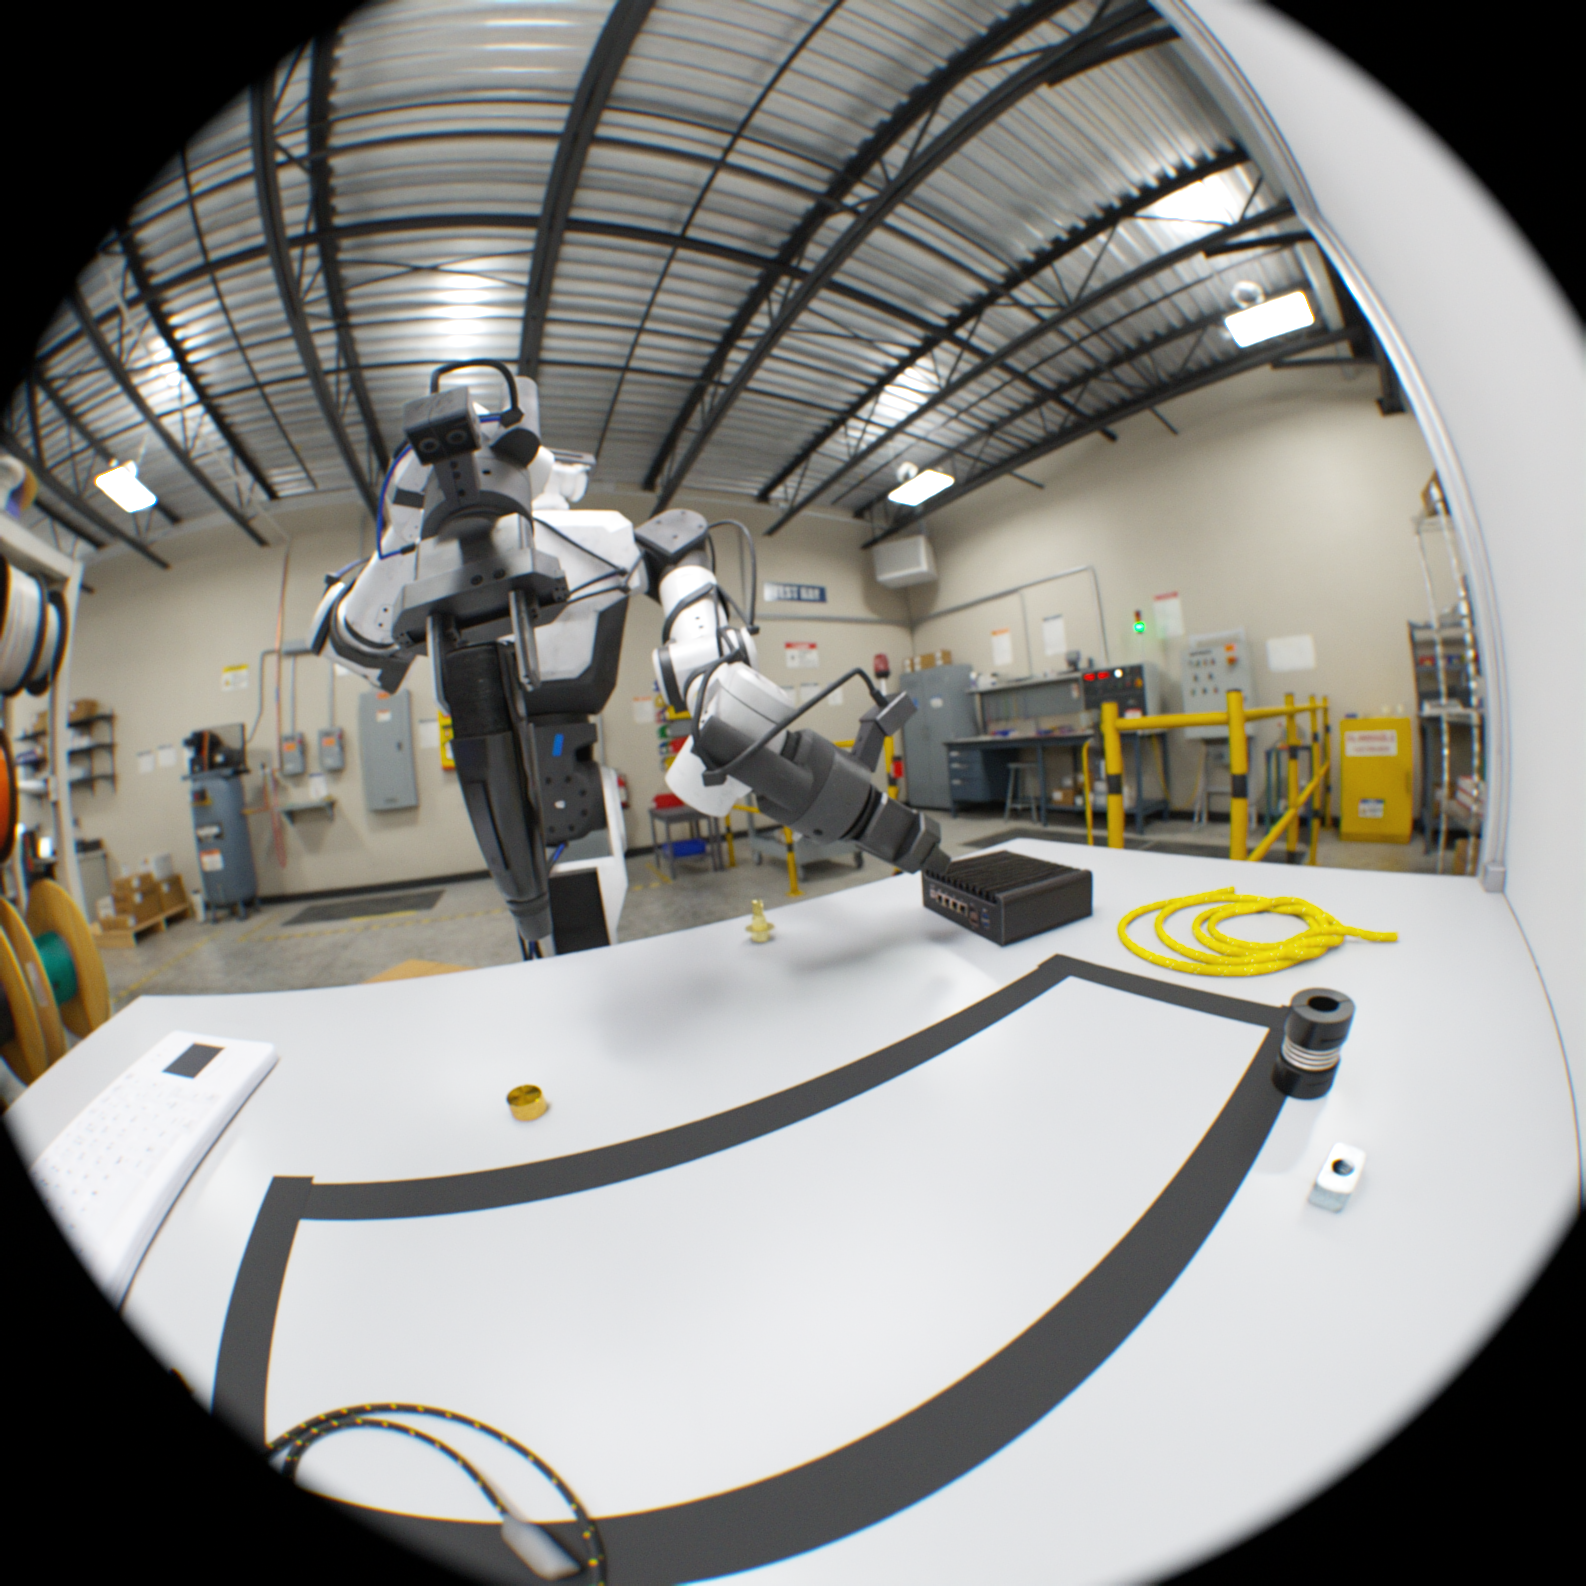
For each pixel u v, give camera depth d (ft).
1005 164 4.805
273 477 9.031
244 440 6.829
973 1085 0.878
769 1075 0.991
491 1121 0.774
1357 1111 0.434
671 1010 1.308
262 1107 0.569
